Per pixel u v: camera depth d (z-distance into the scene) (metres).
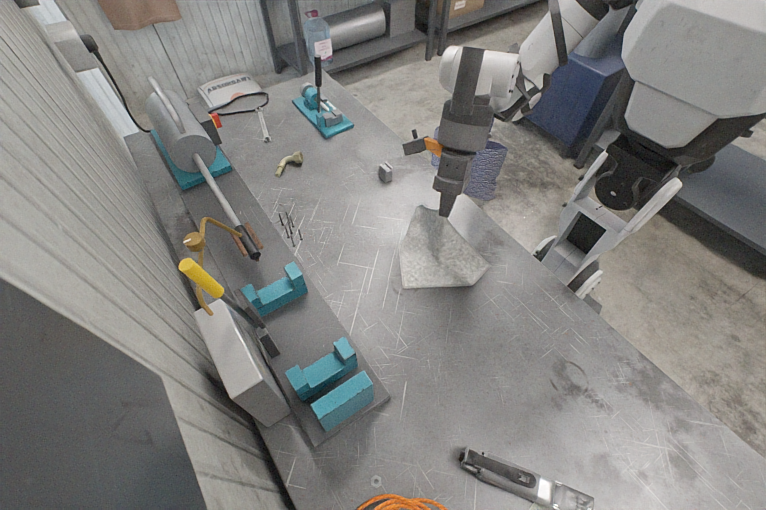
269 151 1.099
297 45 2.383
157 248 0.816
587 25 0.713
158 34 2.421
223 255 0.863
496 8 3.192
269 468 0.689
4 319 0.202
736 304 1.807
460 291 0.832
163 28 2.414
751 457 0.647
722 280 1.883
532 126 2.594
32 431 0.179
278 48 2.830
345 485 0.621
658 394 0.704
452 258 0.857
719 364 1.640
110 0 2.150
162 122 0.949
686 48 0.583
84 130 0.760
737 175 2.022
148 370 0.351
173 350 0.515
